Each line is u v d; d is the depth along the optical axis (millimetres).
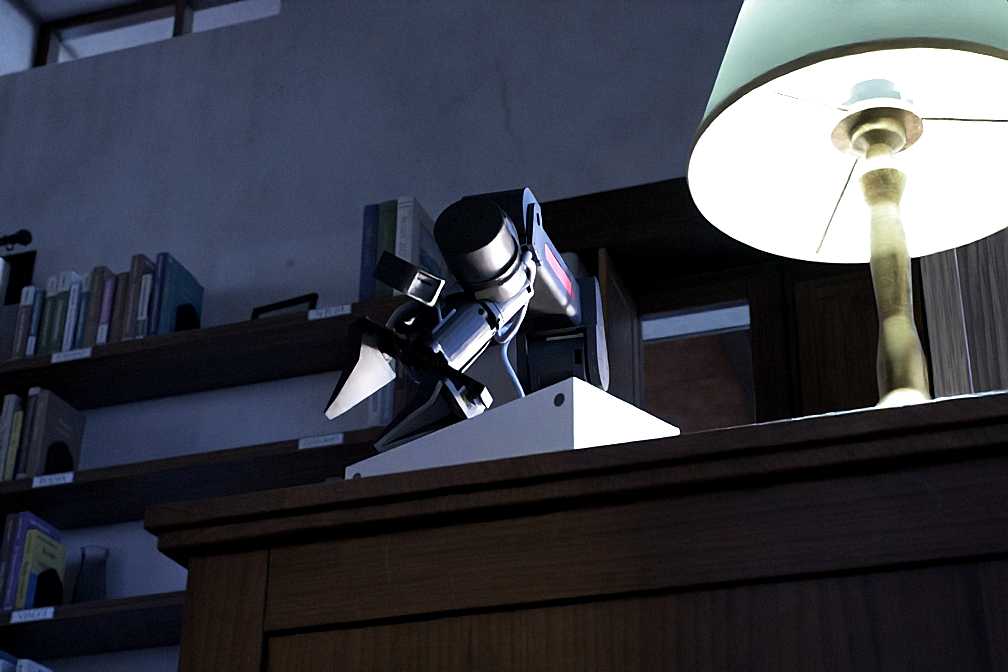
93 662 3985
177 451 4174
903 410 998
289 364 4087
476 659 1050
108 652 3984
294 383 4144
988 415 979
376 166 4359
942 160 1331
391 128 4398
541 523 1068
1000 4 1178
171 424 4216
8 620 3810
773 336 3923
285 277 4300
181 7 5279
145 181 4611
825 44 1125
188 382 4179
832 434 1006
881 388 1135
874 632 974
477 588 1064
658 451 1040
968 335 2345
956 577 972
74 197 4674
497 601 1055
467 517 1086
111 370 4127
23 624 3802
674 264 4080
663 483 1038
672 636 1013
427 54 4468
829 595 992
